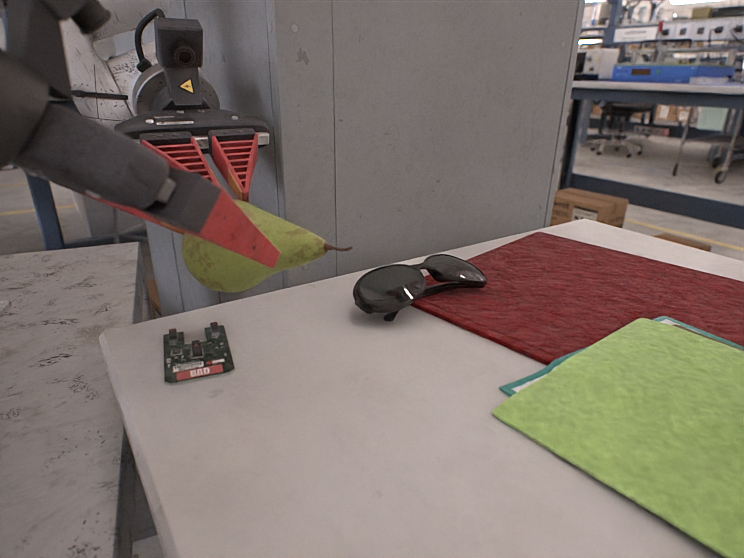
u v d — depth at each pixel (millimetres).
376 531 228
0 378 410
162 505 240
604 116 7291
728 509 235
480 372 350
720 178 4673
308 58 471
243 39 507
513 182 689
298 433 289
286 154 490
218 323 412
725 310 438
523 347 374
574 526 232
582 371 335
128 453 353
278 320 418
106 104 465
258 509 239
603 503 245
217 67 589
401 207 593
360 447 279
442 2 530
